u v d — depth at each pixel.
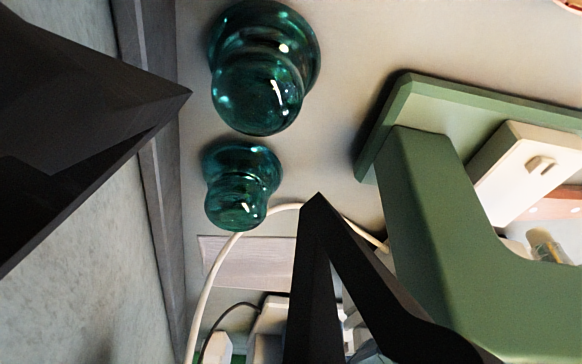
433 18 0.201
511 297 0.149
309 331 0.080
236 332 0.760
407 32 0.208
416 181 0.191
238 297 0.581
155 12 0.166
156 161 0.225
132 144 0.068
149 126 0.068
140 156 0.220
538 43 0.211
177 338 0.593
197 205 0.363
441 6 0.195
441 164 0.209
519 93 0.242
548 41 0.210
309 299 0.086
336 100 0.251
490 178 0.237
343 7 0.197
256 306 0.582
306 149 0.292
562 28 0.204
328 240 0.093
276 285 0.531
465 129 0.233
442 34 0.208
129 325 0.290
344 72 0.232
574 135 0.230
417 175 0.195
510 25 0.203
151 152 0.217
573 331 0.144
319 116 0.263
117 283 0.235
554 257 0.195
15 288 0.119
